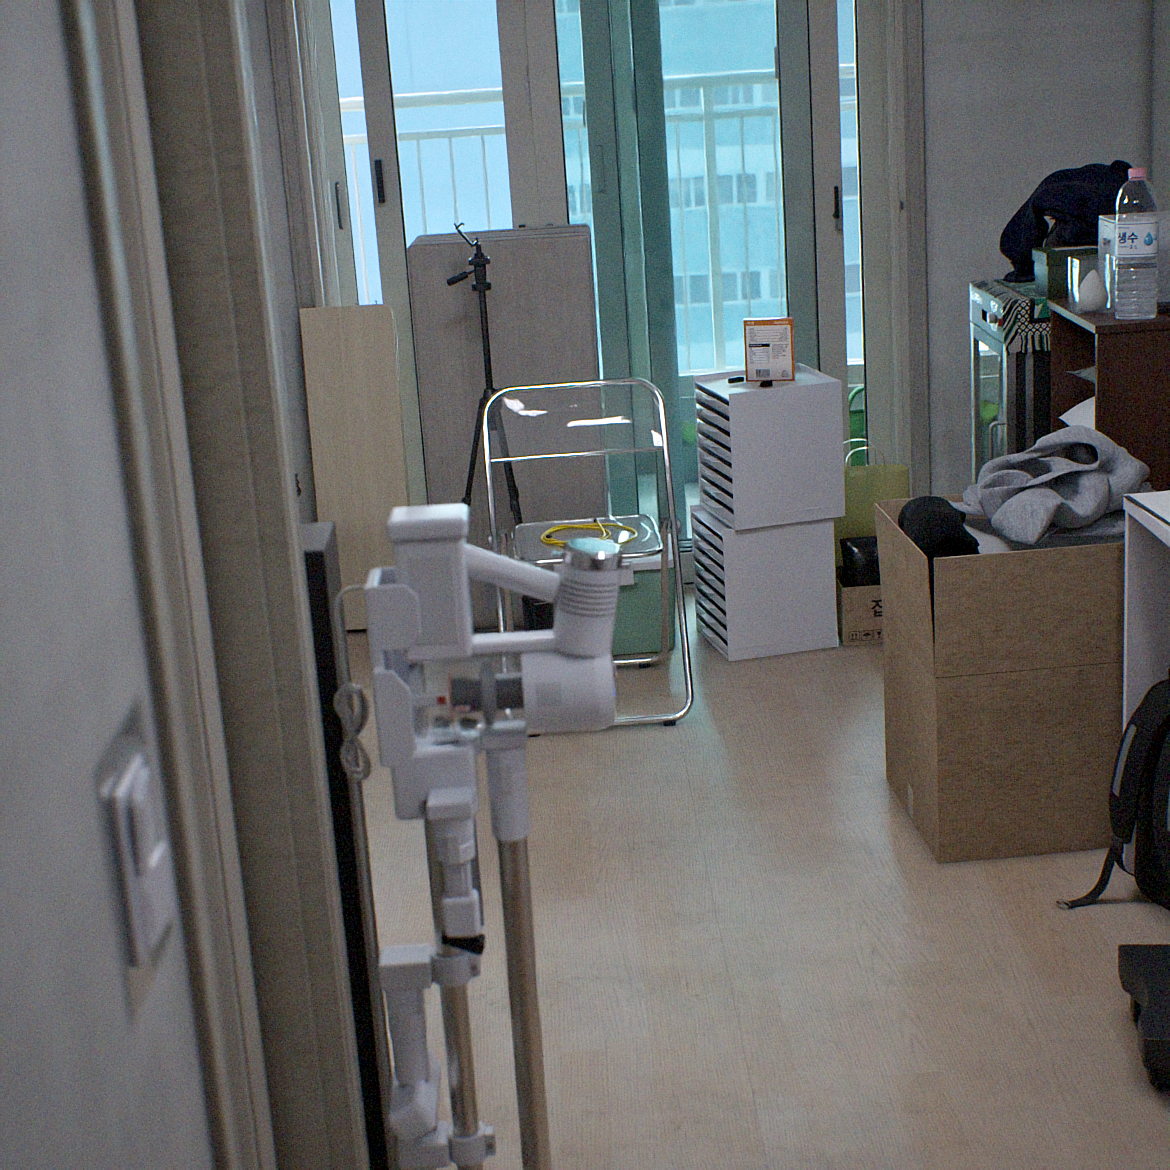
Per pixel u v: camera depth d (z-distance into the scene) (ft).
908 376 18.897
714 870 13.024
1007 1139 9.761
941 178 18.392
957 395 18.960
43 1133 3.463
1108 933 11.800
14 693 3.472
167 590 6.523
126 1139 4.053
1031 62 18.125
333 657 7.747
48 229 3.933
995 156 18.350
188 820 4.710
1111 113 18.269
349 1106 7.463
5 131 3.667
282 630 6.942
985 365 16.655
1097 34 18.072
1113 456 12.876
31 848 3.511
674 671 16.993
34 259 3.811
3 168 3.636
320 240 18.588
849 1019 11.009
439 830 7.266
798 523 16.964
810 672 16.735
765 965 11.692
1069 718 12.687
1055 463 12.913
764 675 16.738
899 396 18.985
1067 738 12.724
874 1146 9.778
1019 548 13.235
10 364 3.592
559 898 12.765
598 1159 9.826
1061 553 12.366
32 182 3.835
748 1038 10.879
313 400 18.359
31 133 3.854
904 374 18.891
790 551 17.013
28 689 3.562
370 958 8.246
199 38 6.372
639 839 13.592
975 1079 10.317
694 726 15.660
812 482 16.855
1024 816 12.850
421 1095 7.670
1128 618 12.148
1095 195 15.306
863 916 12.230
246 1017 7.015
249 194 6.527
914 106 18.176
